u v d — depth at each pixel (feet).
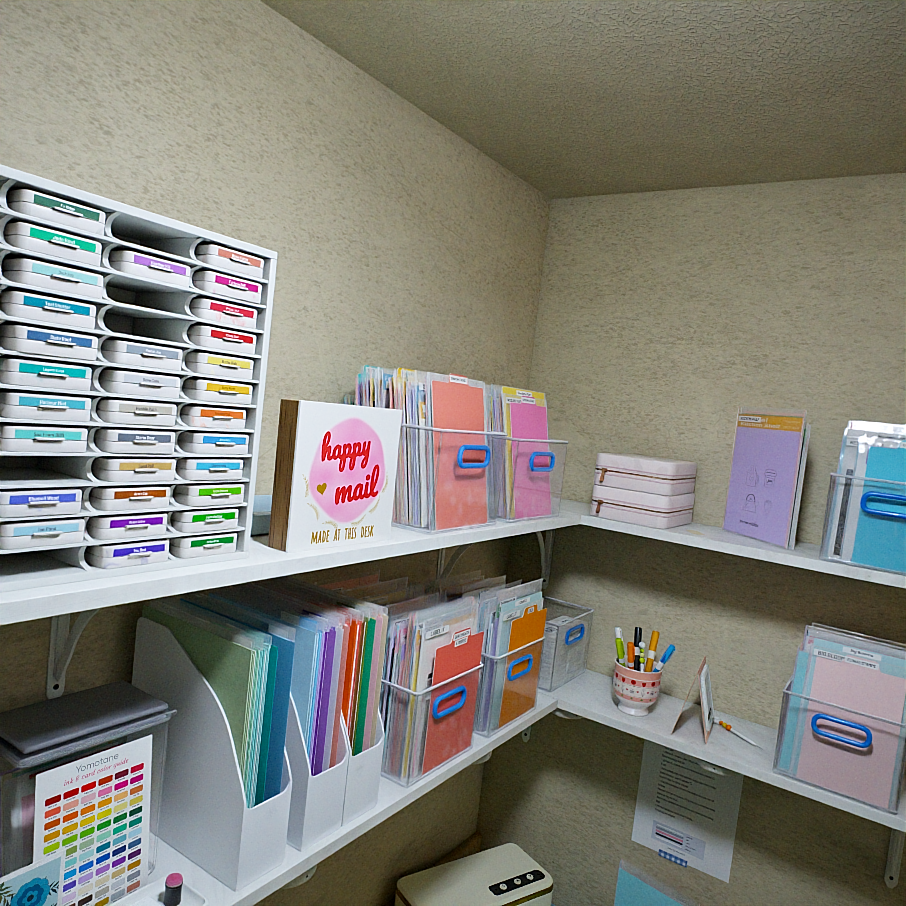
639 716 4.817
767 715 4.898
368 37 3.562
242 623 3.001
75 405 2.030
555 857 5.761
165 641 2.983
